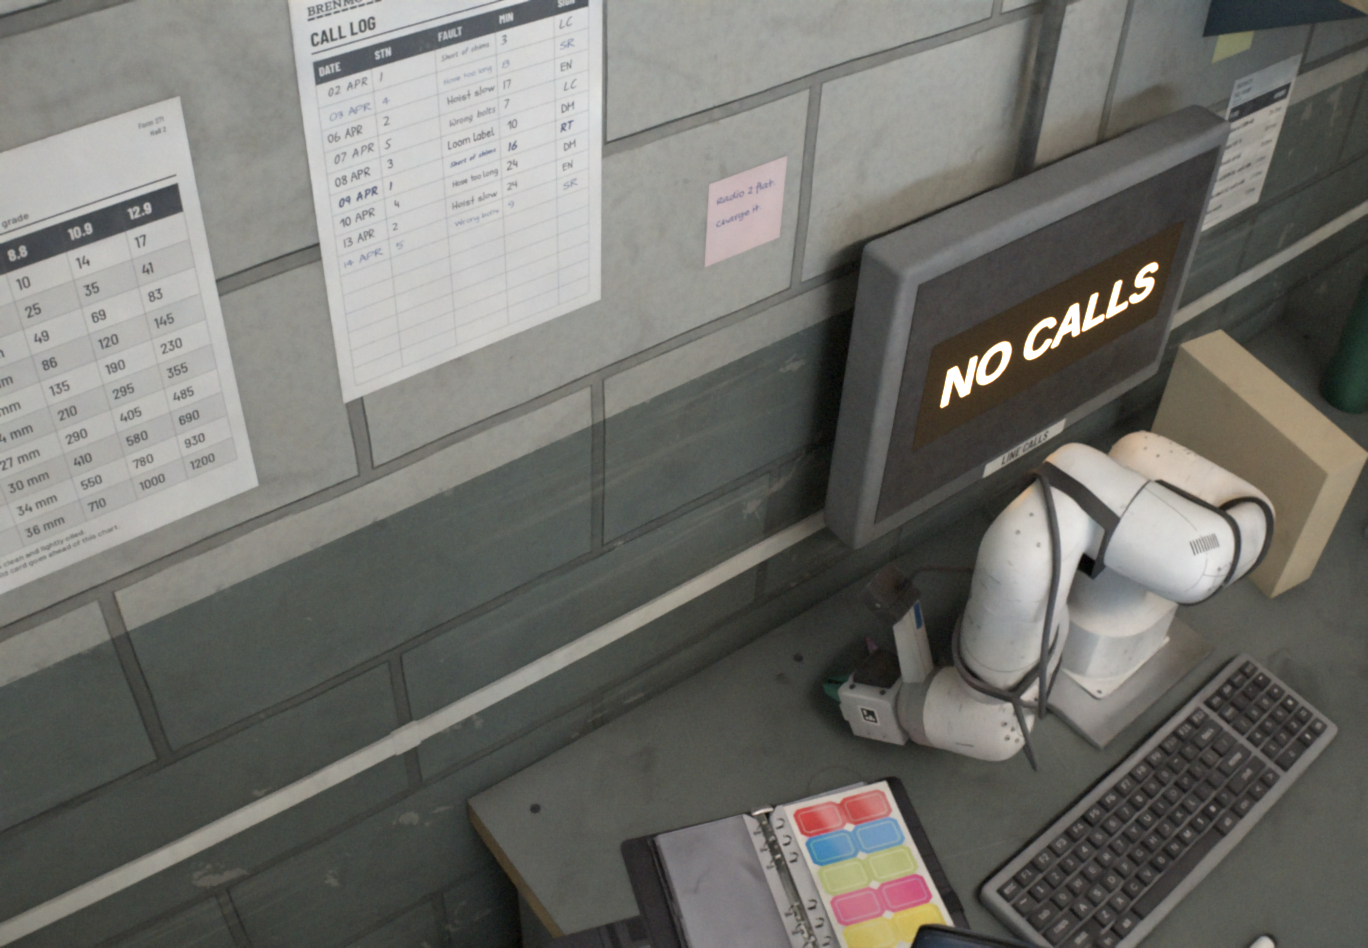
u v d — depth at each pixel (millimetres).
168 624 932
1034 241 1140
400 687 1126
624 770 1306
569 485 1113
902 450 1195
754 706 1368
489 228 914
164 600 918
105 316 773
